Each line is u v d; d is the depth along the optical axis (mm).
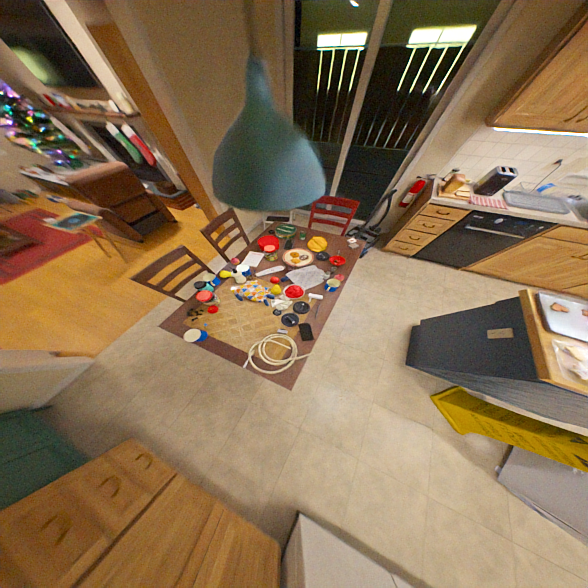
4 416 1064
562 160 1275
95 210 1882
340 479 1044
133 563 602
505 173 1266
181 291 1906
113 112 1839
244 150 344
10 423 1044
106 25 862
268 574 719
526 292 852
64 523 604
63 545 579
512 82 1078
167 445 1146
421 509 971
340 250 1265
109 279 2025
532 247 1463
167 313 1743
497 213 1346
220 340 873
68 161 3062
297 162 362
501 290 1856
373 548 896
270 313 960
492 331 919
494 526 933
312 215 1588
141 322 1687
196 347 1533
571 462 712
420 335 1444
